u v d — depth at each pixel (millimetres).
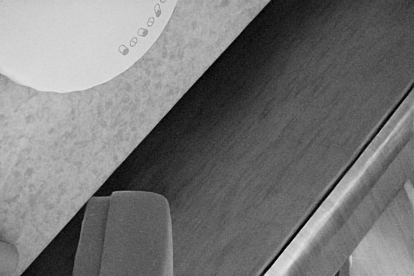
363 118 345
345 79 363
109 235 104
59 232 378
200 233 342
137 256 101
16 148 317
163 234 107
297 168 343
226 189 352
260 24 412
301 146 349
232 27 374
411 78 347
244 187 348
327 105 358
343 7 394
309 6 405
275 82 381
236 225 337
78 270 98
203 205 351
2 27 261
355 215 341
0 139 311
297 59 384
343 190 328
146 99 354
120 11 286
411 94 343
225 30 372
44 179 331
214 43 370
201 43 365
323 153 342
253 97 380
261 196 341
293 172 342
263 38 404
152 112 359
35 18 265
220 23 368
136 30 297
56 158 332
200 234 342
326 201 326
